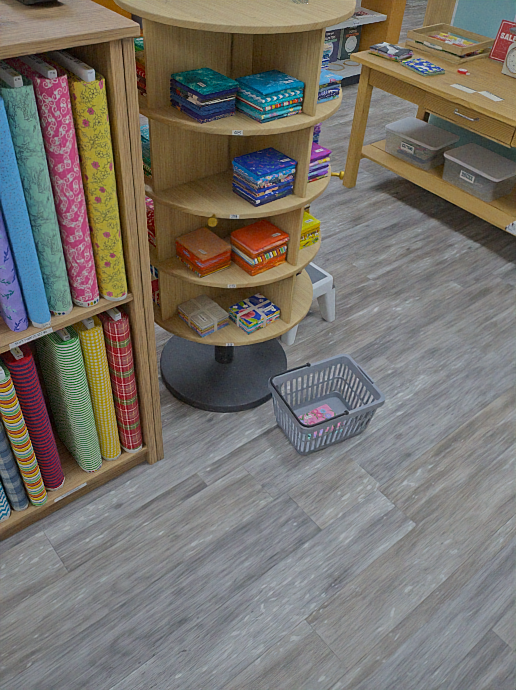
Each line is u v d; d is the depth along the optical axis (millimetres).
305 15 1463
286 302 2053
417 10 7081
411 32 3353
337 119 4528
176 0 1497
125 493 2053
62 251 1455
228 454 2198
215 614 1770
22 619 1726
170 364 2460
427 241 3342
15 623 1716
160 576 1845
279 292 2062
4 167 1226
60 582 1812
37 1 1235
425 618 1796
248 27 1375
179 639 1712
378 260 3176
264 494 2082
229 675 1649
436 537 1998
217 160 1834
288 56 1595
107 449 1986
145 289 1651
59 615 1740
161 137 1661
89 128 1297
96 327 1669
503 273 3156
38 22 1187
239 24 1374
